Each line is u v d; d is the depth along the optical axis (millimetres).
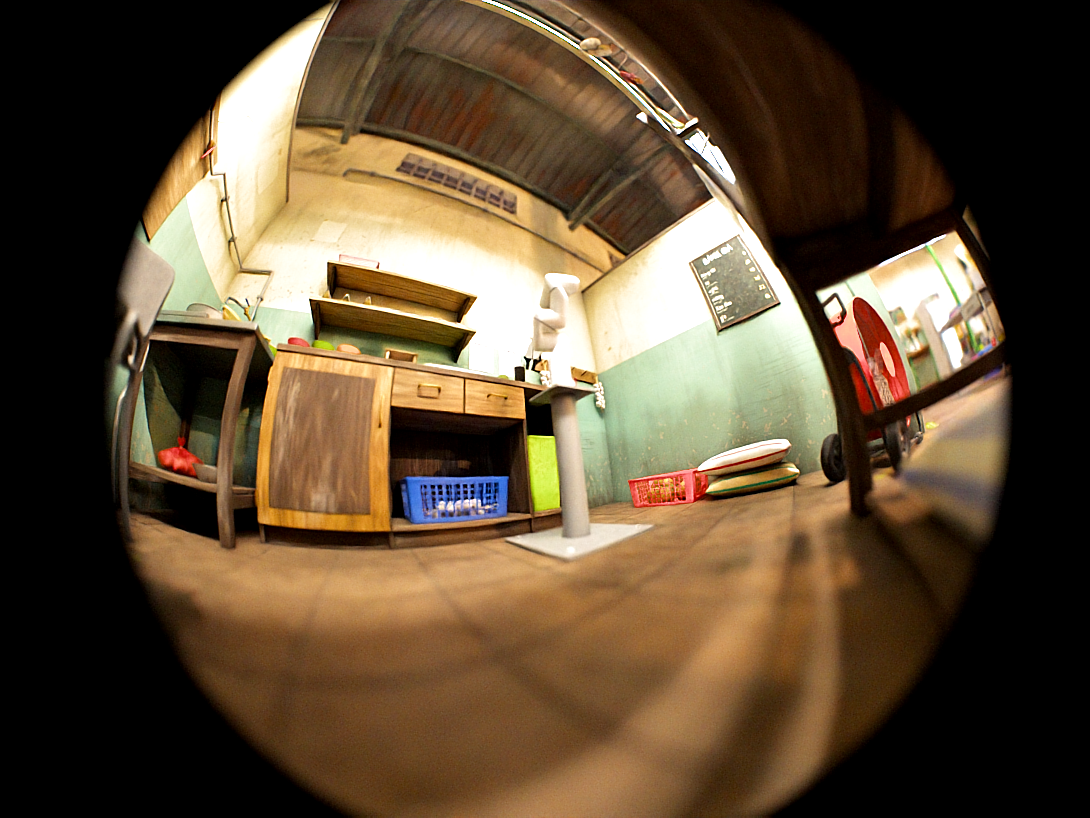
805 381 1150
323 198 1118
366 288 1309
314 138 926
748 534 566
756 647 157
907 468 125
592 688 176
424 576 569
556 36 352
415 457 1334
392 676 161
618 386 2404
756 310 1412
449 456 1470
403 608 361
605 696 159
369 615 299
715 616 261
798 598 201
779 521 561
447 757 64
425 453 1379
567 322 2582
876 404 468
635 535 891
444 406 1118
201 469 268
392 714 98
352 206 1311
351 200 1305
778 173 288
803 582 229
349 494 747
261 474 513
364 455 830
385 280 1301
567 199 3247
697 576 424
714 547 563
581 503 1008
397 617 320
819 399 1067
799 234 437
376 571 545
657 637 256
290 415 650
